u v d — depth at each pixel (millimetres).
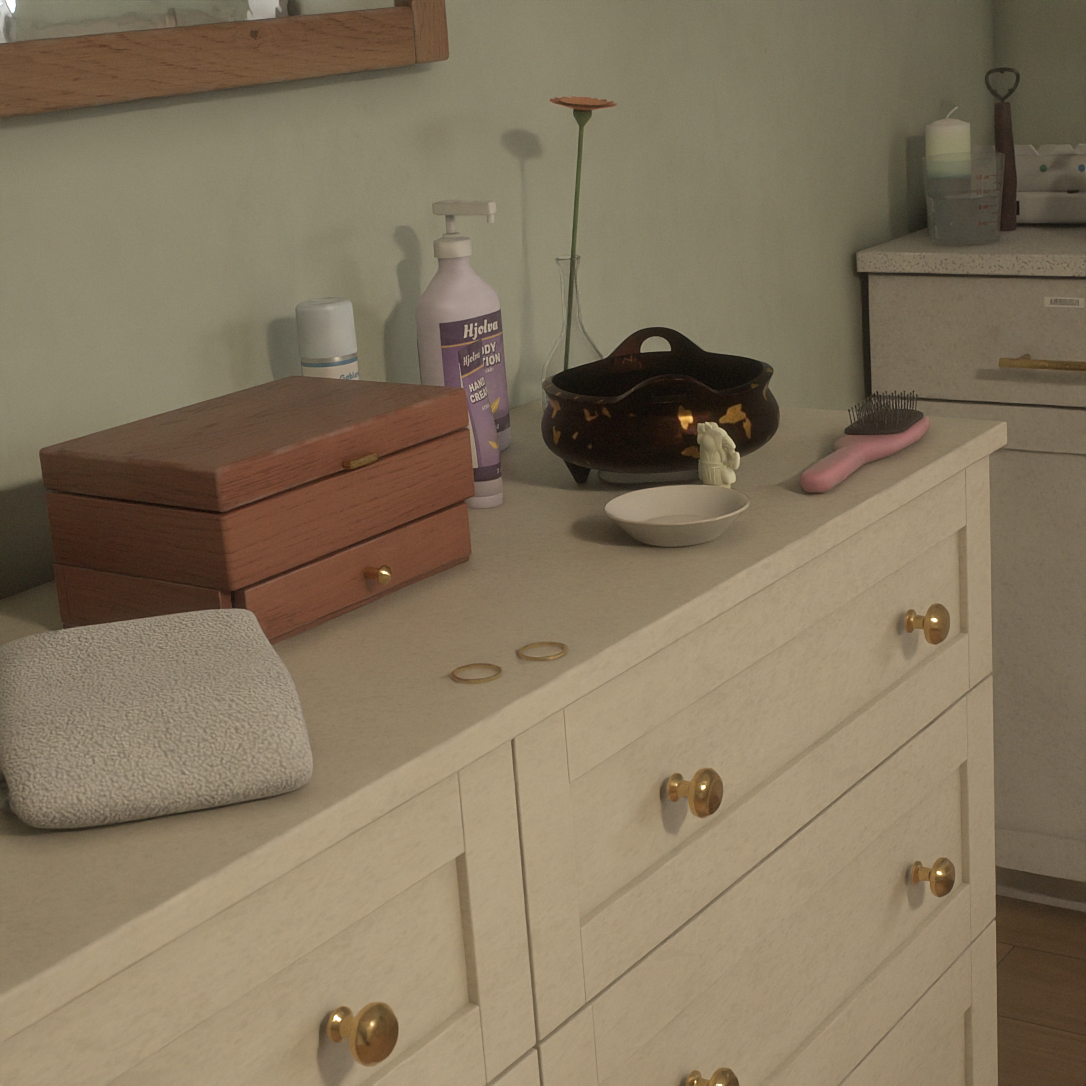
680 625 1332
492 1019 1212
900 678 1683
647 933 1358
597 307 2098
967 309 2518
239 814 1049
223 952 1007
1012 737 2650
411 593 1407
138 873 986
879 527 1605
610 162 2093
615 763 1318
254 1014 1043
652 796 1362
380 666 1260
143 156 1549
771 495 1590
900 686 1668
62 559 1354
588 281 2079
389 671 1250
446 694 1202
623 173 2115
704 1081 1422
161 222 1572
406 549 1396
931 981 1785
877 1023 1694
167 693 1088
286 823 1033
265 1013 1050
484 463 1607
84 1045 933
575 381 1710
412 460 1392
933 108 2746
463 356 1584
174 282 1589
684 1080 1437
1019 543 2571
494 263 1941
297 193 1699
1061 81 2855
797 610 1499
